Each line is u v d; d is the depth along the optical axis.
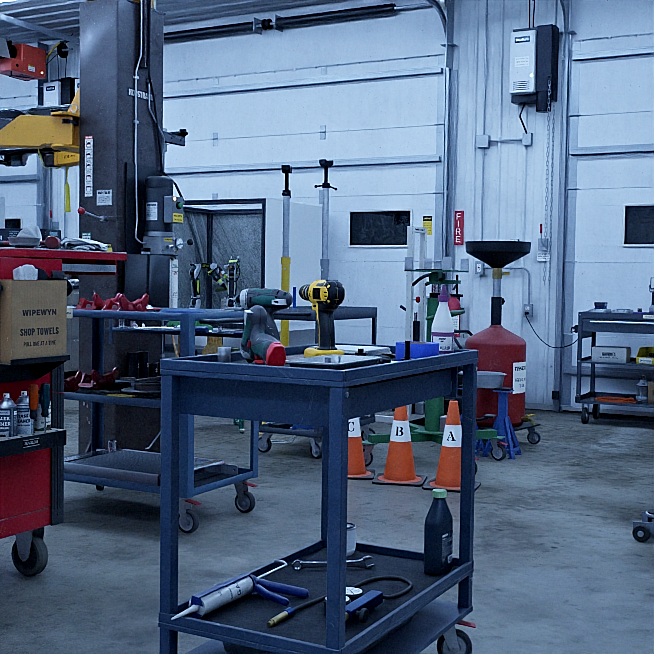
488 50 8.731
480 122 8.788
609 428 7.539
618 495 5.155
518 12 8.593
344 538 2.151
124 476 4.438
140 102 5.797
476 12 8.751
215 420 7.655
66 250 3.616
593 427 7.579
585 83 8.270
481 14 8.750
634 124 8.094
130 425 5.821
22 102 11.250
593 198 8.270
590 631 3.133
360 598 2.438
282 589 2.562
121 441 5.756
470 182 8.850
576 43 8.289
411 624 2.701
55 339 3.395
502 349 6.496
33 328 3.304
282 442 6.619
